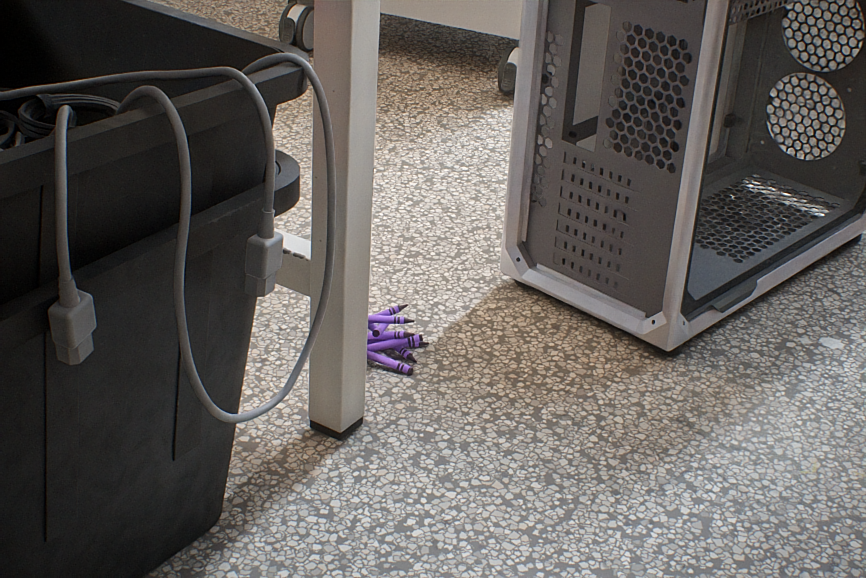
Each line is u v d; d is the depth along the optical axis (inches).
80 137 34.94
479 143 79.33
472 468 52.42
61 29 47.73
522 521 49.85
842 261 69.11
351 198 48.83
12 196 34.53
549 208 62.02
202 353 43.27
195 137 39.30
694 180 55.54
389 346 58.60
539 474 52.34
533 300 63.88
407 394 56.53
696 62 54.43
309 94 84.33
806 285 66.69
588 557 48.33
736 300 62.24
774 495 52.05
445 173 75.49
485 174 75.68
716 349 61.03
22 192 34.76
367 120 48.18
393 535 48.75
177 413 43.51
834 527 50.59
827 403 57.76
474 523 49.59
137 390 41.38
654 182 57.64
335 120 47.58
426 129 80.66
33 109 42.90
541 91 60.22
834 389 58.74
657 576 47.67
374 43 47.11
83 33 47.18
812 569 48.47
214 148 40.20
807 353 61.18
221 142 40.45
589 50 63.00
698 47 54.16
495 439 54.15
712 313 61.21
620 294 60.79
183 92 45.22
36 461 38.87
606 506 50.88
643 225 58.73
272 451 52.62
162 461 44.02
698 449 54.36
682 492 51.89
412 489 51.09
